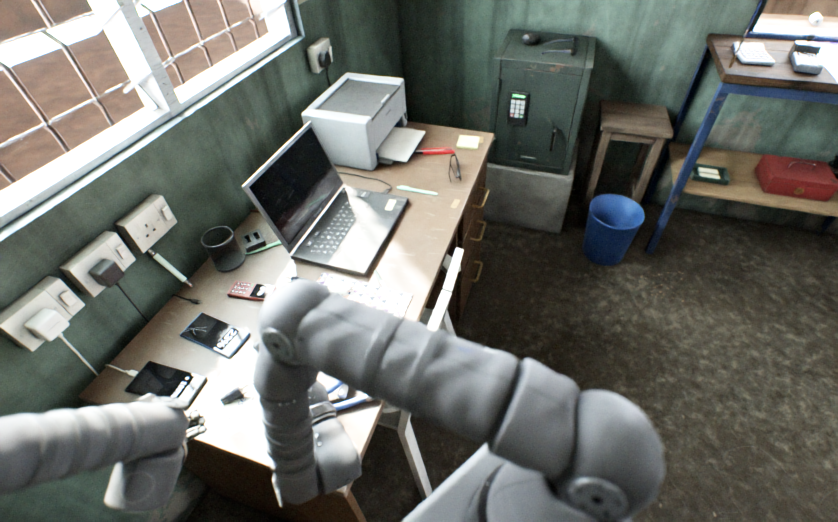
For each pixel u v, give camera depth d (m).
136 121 1.042
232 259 1.152
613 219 2.235
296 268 1.174
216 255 1.195
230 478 1.167
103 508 1.094
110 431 0.491
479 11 2.110
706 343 1.847
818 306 1.975
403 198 1.351
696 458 1.513
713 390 1.693
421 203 1.363
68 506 1.003
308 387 0.549
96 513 1.078
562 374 1.760
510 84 1.908
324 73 1.674
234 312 1.070
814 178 1.839
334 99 1.490
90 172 0.923
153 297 1.110
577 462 0.381
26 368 0.855
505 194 2.289
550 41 1.975
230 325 1.031
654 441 0.390
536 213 2.311
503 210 2.367
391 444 1.574
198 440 0.848
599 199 2.158
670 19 1.889
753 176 2.007
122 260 0.969
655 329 1.904
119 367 0.965
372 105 1.452
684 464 1.500
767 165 1.927
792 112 1.988
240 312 1.070
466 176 1.462
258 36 1.465
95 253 0.906
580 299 2.034
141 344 1.008
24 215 0.821
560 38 2.001
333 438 0.722
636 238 2.323
